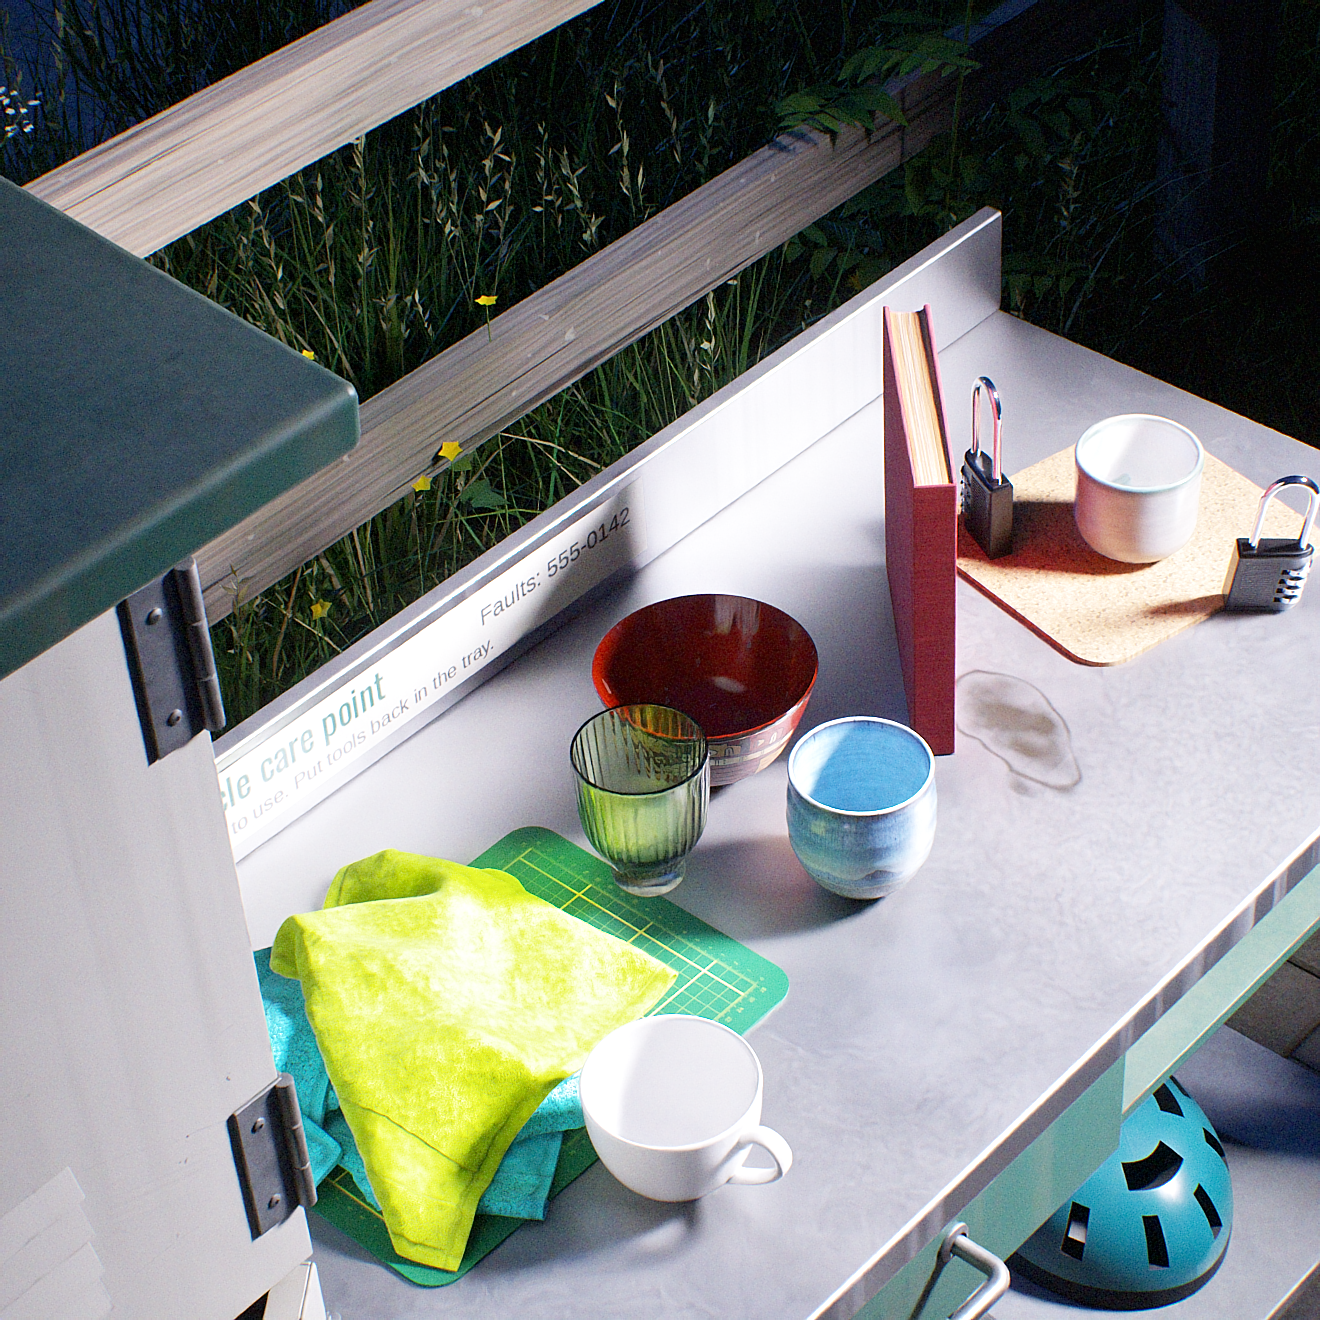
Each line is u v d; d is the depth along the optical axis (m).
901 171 3.443
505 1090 1.722
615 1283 1.667
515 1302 1.661
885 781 1.893
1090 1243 2.324
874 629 2.068
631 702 1.973
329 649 3.010
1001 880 1.884
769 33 4.171
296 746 1.925
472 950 1.816
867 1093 1.761
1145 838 1.904
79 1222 1.199
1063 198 3.683
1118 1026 1.790
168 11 4.055
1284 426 3.462
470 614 2.003
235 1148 1.262
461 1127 1.717
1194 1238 2.325
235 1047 1.235
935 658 1.920
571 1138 1.744
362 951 1.779
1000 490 2.075
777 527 2.156
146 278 1.081
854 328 2.203
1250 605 2.055
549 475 3.372
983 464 2.093
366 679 1.950
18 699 1.063
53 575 0.969
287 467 1.028
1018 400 2.254
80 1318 1.222
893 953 1.842
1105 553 2.086
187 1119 1.230
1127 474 2.128
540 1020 1.780
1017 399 2.254
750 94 4.006
